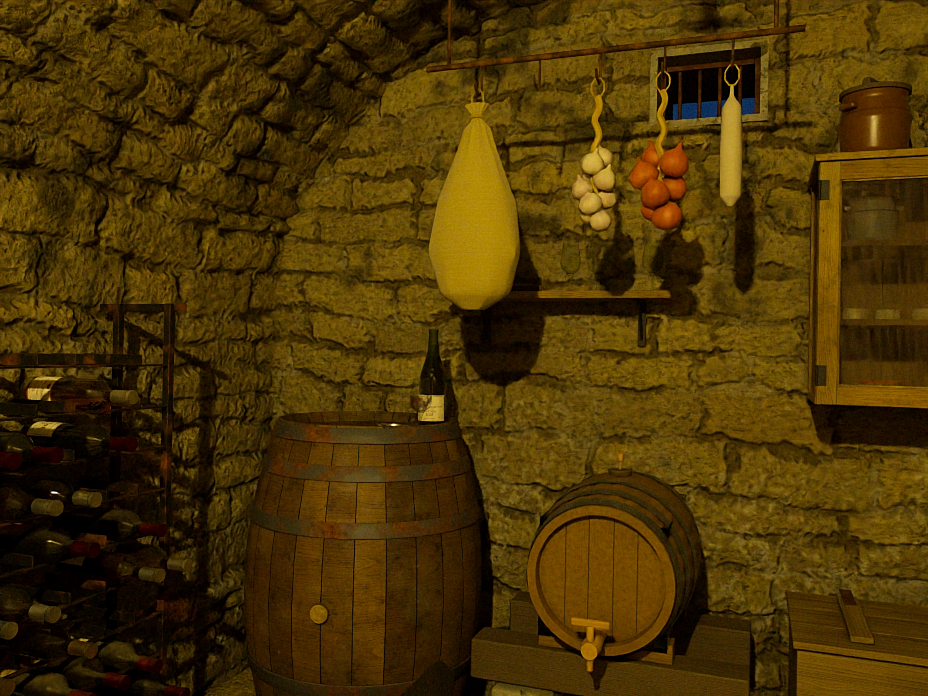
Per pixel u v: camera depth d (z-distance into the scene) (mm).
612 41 2531
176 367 2485
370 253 2791
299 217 2900
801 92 2332
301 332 2905
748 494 2363
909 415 2225
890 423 2237
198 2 1986
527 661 1958
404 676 2062
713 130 2416
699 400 2423
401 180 2778
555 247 2584
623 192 2520
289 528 2079
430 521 2104
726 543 2382
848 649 1813
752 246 2366
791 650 2107
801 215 2314
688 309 2434
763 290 2359
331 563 2031
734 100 1774
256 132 2489
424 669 2089
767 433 2351
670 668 1845
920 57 2228
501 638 2012
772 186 2370
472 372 2665
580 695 1915
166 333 2049
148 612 2376
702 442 2423
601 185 1851
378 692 2040
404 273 2747
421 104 2747
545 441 2582
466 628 2201
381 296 2788
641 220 2486
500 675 1981
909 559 2214
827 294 1974
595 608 1873
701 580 2396
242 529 2791
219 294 2645
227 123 2358
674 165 1778
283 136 2626
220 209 2562
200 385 2556
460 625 2172
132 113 2069
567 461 2556
